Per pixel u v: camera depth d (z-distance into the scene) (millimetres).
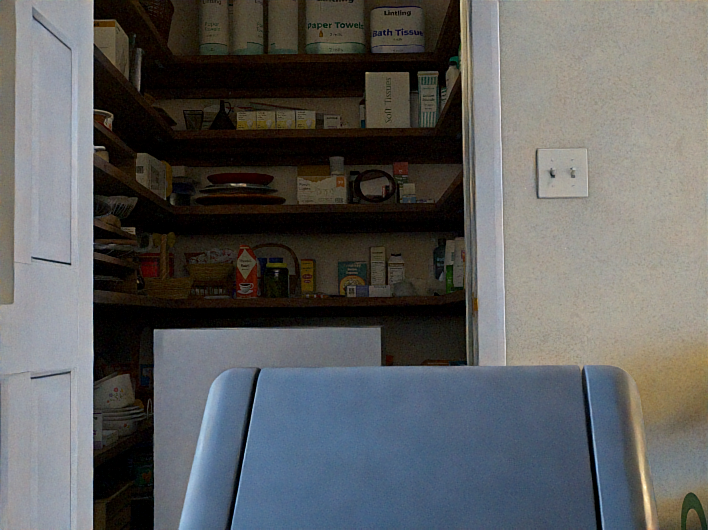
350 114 4536
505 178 2298
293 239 4504
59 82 2063
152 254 4217
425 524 702
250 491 737
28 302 1855
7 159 410
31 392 1889
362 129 4058
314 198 4095
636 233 2292
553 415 754
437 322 4487
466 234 2328
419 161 4488
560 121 2305
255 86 4484
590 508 696
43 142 1959
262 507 726
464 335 4484
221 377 820
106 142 3110
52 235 2005
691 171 2300
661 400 2272
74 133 2172
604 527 685
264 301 4019
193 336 2609
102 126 2946
